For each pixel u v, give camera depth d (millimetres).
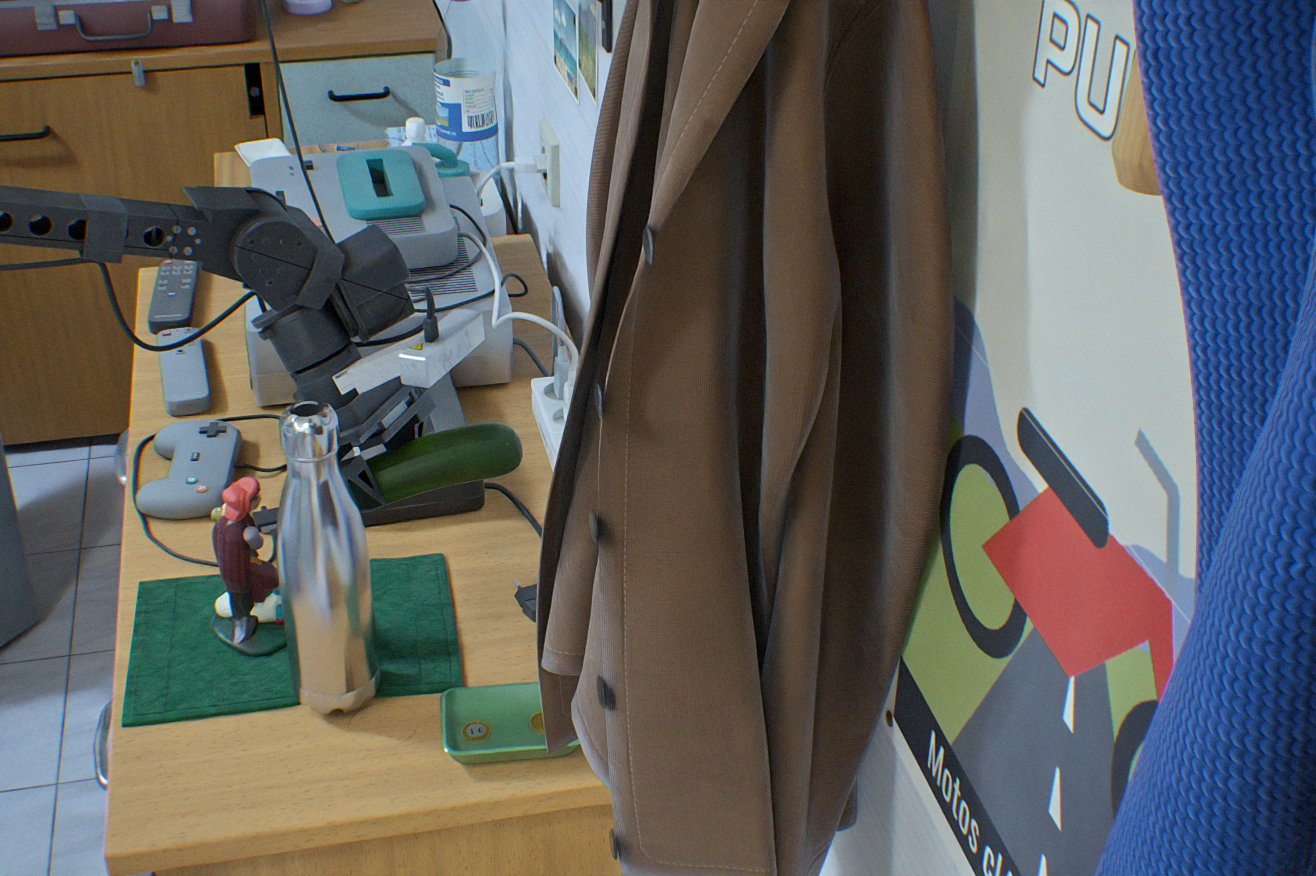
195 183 3037
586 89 1789
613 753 964
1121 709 722
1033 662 807
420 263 1842
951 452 881
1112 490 708
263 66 2961
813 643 944
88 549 2971
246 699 1383
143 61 2908
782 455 865
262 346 1747
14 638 2758
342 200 1902
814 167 801
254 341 1743
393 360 1335
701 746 946
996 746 864
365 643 1341
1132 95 526
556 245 2099
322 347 1353
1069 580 758
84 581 2891
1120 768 729
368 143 2646
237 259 1284
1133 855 445
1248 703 395
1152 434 670
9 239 1214
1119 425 696
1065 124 715
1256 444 393
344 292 1344
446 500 1604
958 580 891
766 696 963
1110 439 705
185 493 1608
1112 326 693
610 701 951
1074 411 735
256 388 1771
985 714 874
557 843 1345
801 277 814
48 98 2910
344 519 1283
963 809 919
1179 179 441
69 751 2527
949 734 928
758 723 945
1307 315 400
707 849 981
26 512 3071
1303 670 385
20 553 2699
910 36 783
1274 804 405
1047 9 720
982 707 877
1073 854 786
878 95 831
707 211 828
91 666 2697
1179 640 666
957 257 845
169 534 1592
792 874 1014
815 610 935
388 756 1331
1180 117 431
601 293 887
